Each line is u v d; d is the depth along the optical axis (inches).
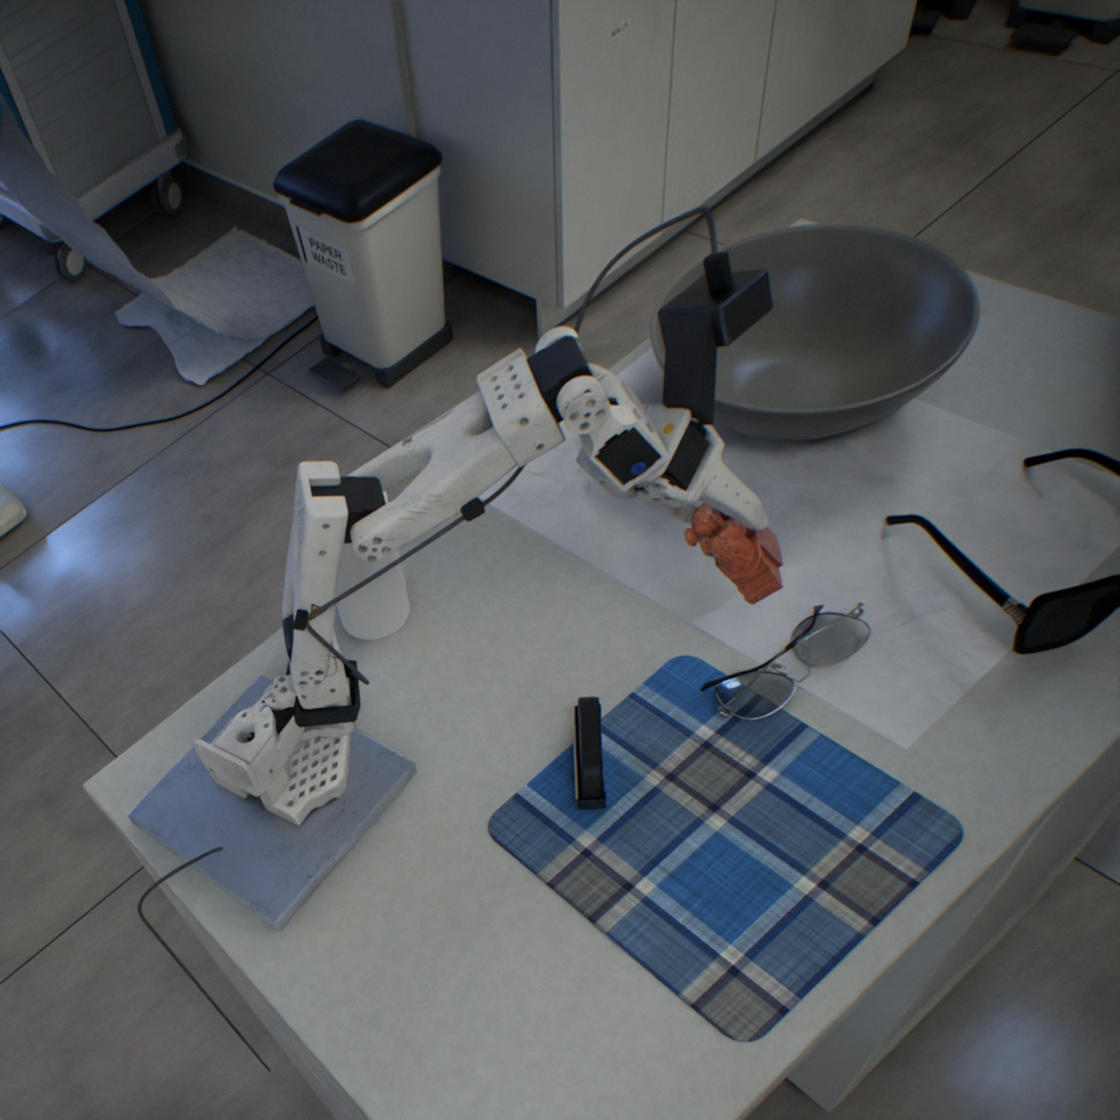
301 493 23.92
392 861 29.78
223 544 90.52
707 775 28.68
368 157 83.86
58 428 105.64
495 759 30.72
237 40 99.58
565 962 26.96
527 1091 25.50
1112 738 26.53
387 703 32.78
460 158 87.48
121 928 72.48
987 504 31.16
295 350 102.70
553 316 93.19
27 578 94.57
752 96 88.24
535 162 81.27
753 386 35.72
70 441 103.97
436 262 90.25
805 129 99.56
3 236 130.13
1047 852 41.10
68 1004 70.34
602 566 33.54
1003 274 84.54
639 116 81.49
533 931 27.62
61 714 84.62
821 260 35.33
